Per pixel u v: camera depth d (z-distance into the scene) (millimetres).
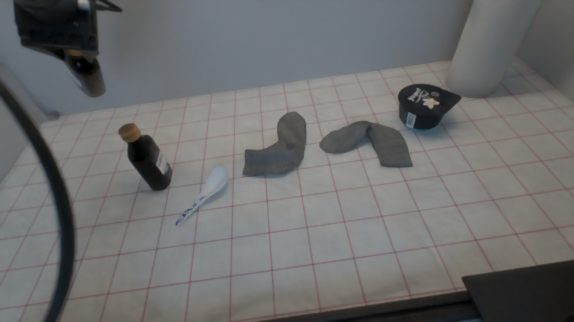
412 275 424
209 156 620
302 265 449
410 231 469
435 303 370
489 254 433
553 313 346
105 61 672
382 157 560
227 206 532
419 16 675
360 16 660
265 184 557
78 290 455
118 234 515
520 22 532
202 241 491
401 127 624
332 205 514
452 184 519
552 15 643
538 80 685
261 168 573
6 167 640
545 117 605
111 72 693
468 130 601
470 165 543
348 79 756
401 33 702
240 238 488
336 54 724
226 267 458
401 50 736
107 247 500
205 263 465
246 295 427
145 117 729
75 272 475
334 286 424
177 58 686
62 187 182
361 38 700
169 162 619
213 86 753
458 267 425
